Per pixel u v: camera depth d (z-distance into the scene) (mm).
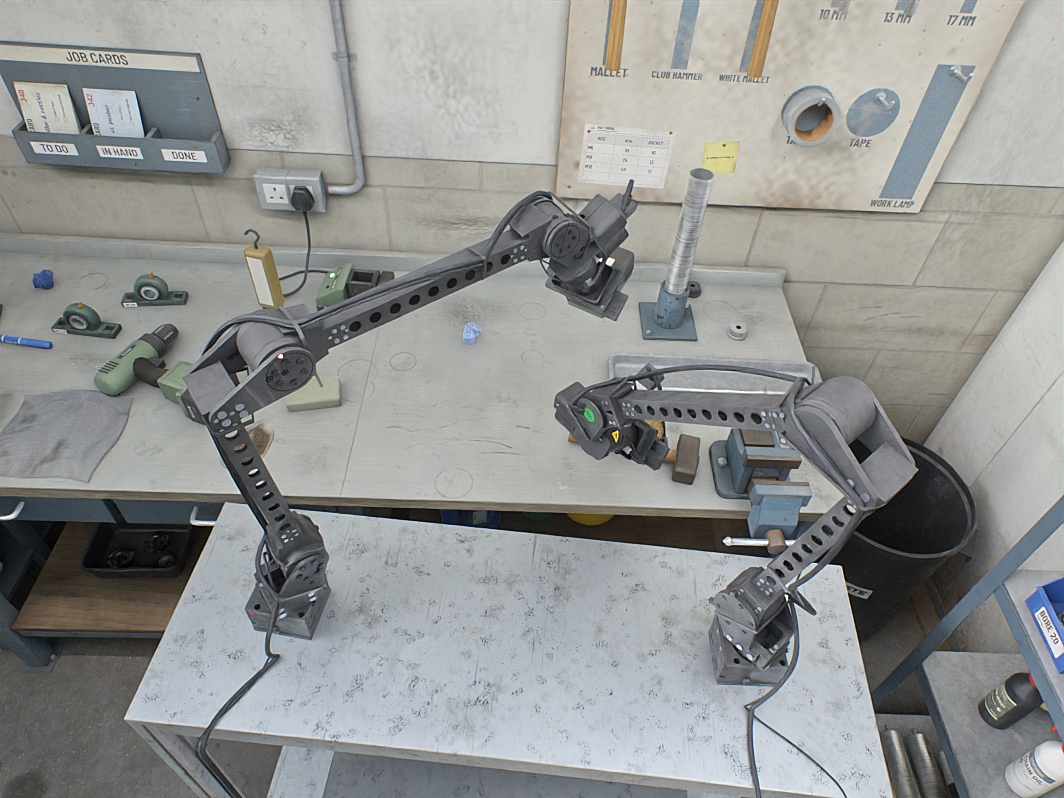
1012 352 2000
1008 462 1999
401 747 1081
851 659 1207
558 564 1298
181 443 1473
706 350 1737
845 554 1894
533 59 1519
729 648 1139
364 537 1316
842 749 1111
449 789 1663
